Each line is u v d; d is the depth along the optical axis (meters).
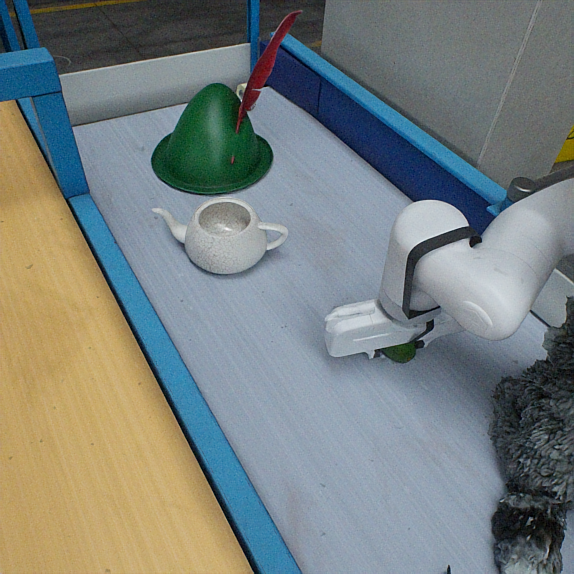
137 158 1.017
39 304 0.597
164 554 0.427
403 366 0.721
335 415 0.661
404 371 0.715
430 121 1.007
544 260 0.472
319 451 0.626
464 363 0.732
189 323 0.746
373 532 0.567
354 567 0.541
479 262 0.465
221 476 0.478
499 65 0.834
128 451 0.485
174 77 1.177
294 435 0.638
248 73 1.270
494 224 0.503
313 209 0.946
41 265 0.640
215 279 0.809
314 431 0.644
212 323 0.749
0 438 0.485
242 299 0.785
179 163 0.959
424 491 0.602
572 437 0.548
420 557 0.552
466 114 0.926
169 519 0.446
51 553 0.422
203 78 1.216
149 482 0.467
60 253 0.656
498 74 0.842
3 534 0.429
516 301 0.448
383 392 0.690
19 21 0.962
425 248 0.472
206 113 0.938
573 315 0.554
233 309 0.770
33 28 0.962
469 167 0.873
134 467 0.475
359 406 0.673
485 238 0.493
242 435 0.634
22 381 0.528
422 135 0.934
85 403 0.516
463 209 0.883
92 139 1.052
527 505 0.554
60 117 0.656
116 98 1.139
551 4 0.758
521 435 0.581
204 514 0.451
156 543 0.433
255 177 0.995
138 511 0.449
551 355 0.583
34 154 0.798
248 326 0.750
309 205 0.953
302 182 1.001
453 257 0.470
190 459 0.484
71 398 0.519
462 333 0.769
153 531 0.439
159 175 0.964
